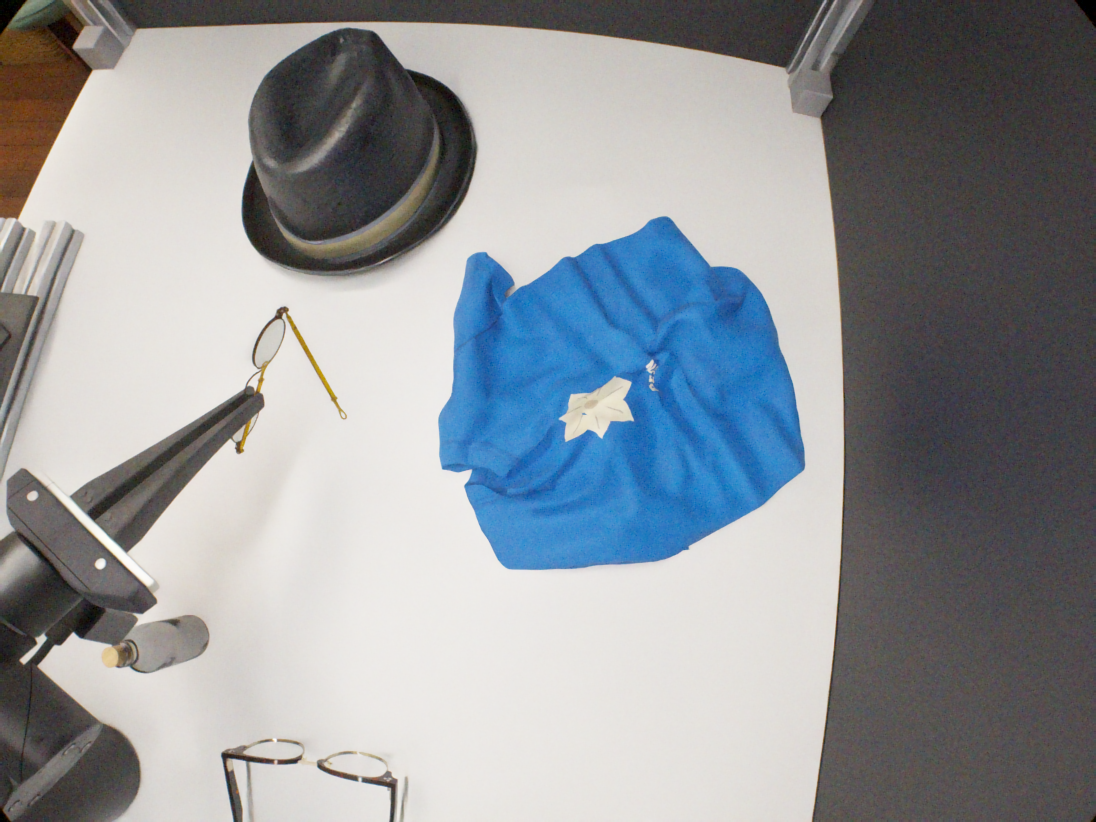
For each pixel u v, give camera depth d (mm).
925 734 280
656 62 543
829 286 482
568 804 377
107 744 352
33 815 269
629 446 422
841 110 484
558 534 414
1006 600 242
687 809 377
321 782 375
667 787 381
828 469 442
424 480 433
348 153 385
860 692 357
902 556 342
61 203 493
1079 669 194
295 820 366
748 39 523
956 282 313
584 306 450
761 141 520
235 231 484
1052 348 232
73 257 473
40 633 210
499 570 419
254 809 367
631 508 411
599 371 440
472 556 421
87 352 453
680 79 538
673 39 542
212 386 447
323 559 417
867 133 433
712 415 435
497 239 484
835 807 350
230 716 384
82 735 191
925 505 326
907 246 371
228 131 514
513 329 459
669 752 388
